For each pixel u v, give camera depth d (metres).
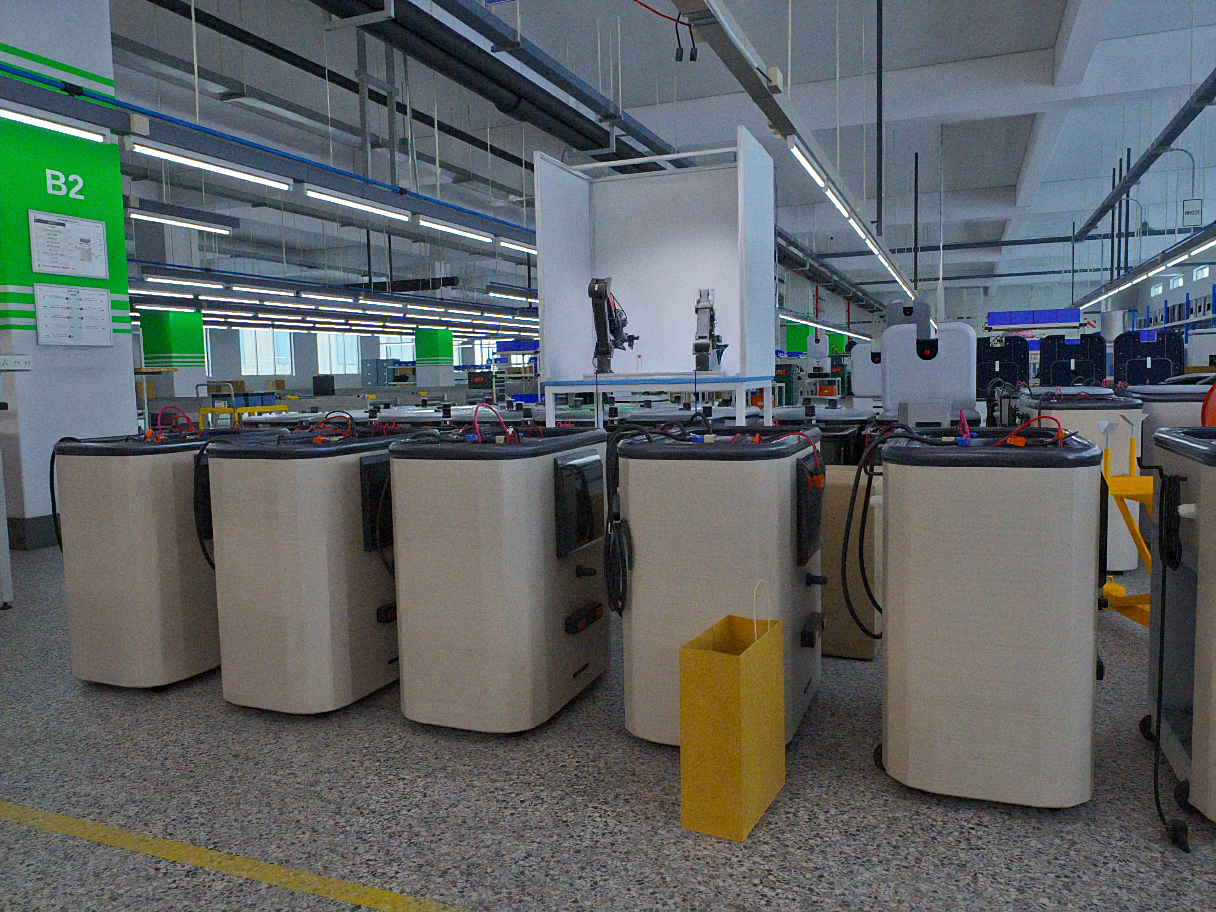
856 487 1.862
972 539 1.645
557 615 2.161
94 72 4.994
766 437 2.234
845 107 11.052
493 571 2.019
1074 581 1.605
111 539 2.393
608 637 2.482
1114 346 7.957
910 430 2.083
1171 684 1.993
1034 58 10.241
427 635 2.090
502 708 2.045
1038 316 9.190
